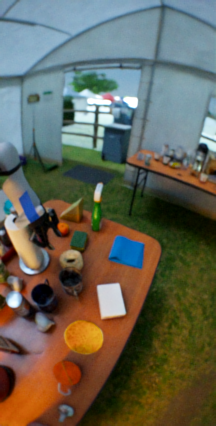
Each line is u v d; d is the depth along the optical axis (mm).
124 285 586
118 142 3262
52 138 2822
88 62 1686
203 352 830
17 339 338
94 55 1606
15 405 132
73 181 2658
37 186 2416
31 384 225
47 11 554
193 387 585
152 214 2203
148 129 2059
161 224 2068
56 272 584
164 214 2207
